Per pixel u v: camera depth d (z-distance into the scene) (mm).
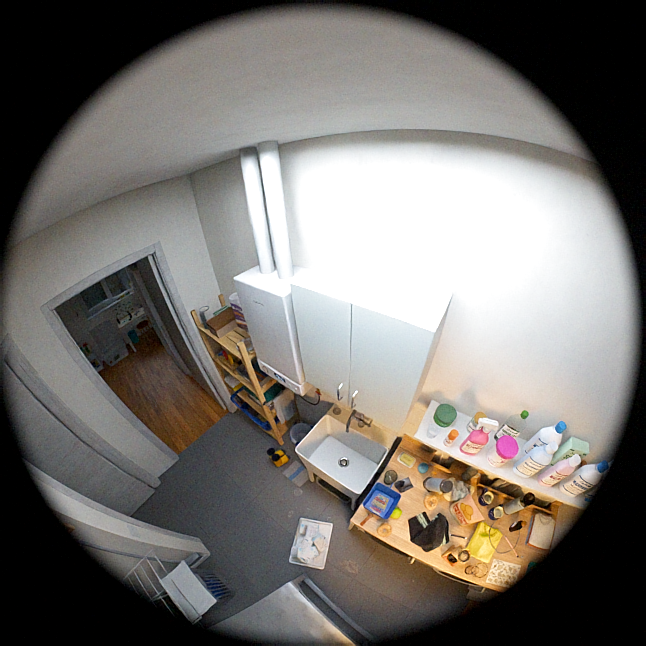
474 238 641
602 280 386
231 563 1361
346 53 146
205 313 2041
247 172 883
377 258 929
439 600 947
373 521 1042
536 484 639
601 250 357
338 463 1672
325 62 168
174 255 1618
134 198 1198
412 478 1219
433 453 1328
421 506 1066
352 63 170
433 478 1108
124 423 1597
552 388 649
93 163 292
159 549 925
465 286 746
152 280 1803
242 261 1579
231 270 1746
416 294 797
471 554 746
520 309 639
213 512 1756
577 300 475
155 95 157
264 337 1320
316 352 1078
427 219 713
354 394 1029
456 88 198
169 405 2835
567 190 362
